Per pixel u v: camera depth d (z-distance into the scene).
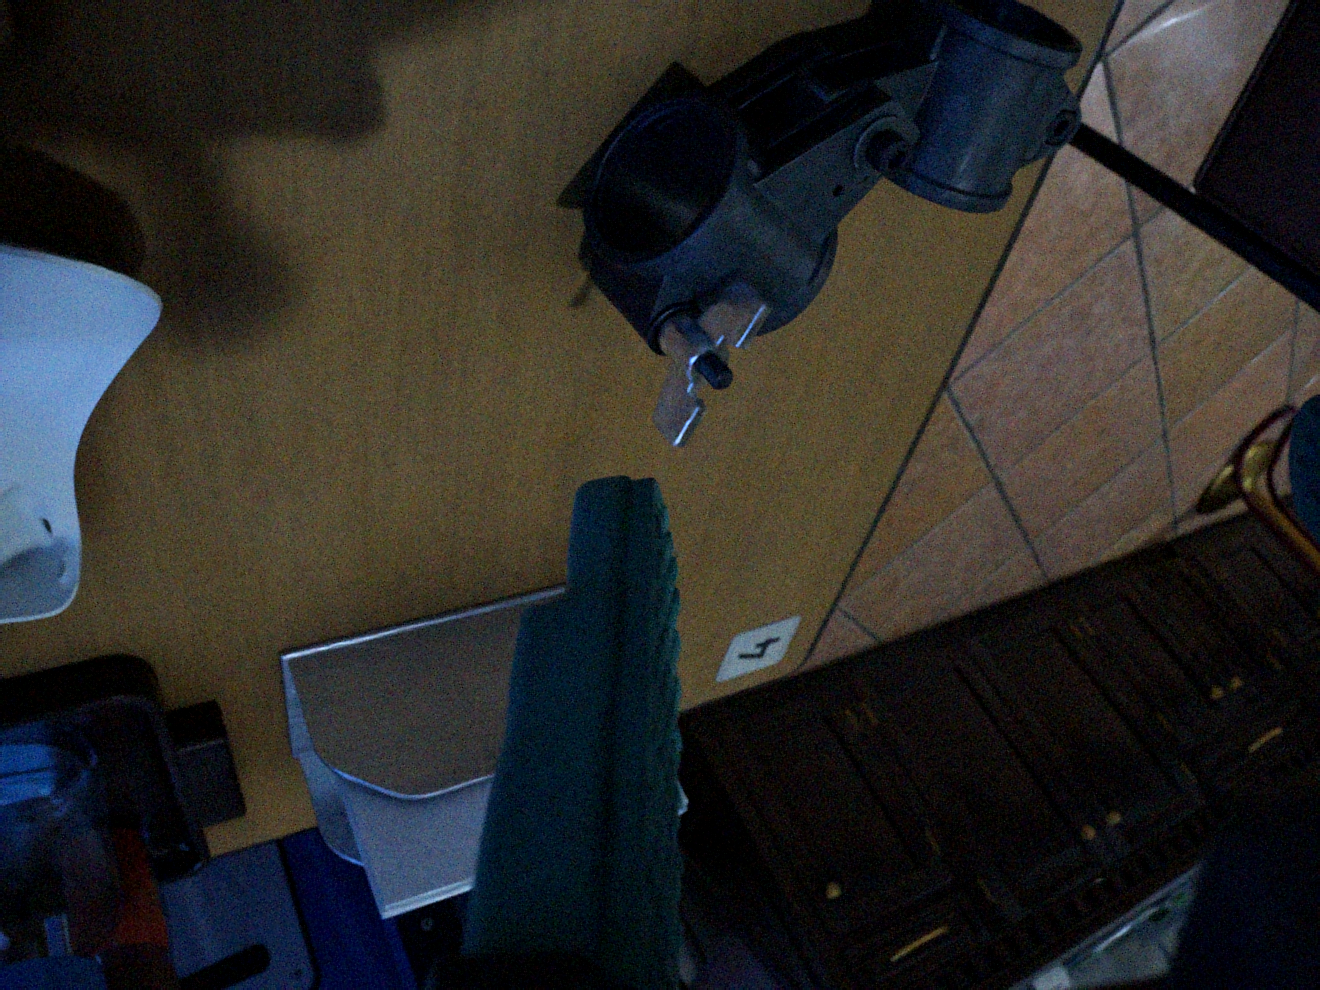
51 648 0.284
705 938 2.354
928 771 2.240
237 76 0.195
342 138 0.217
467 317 0.270
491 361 0.285
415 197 0.236
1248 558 3.040
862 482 0.428
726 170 0.220
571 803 0.084
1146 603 2.766
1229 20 1.416
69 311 0.197
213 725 0.328
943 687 2.420
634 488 0.126
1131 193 1.633
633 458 0.346
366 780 0.310
